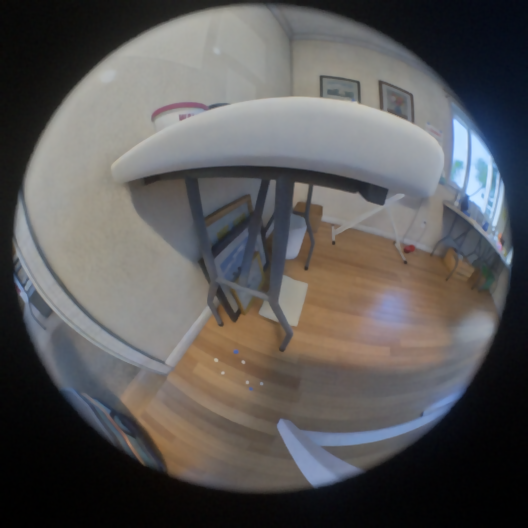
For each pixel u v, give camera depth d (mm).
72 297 115
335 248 1191
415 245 1172
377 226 1374
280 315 356
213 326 638
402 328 529
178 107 116
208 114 65
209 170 196
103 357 323
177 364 451
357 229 1497
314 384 407
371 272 936
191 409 292
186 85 205
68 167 69
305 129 56
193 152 86
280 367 484
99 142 111
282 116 55
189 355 499
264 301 761
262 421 284
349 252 1144
